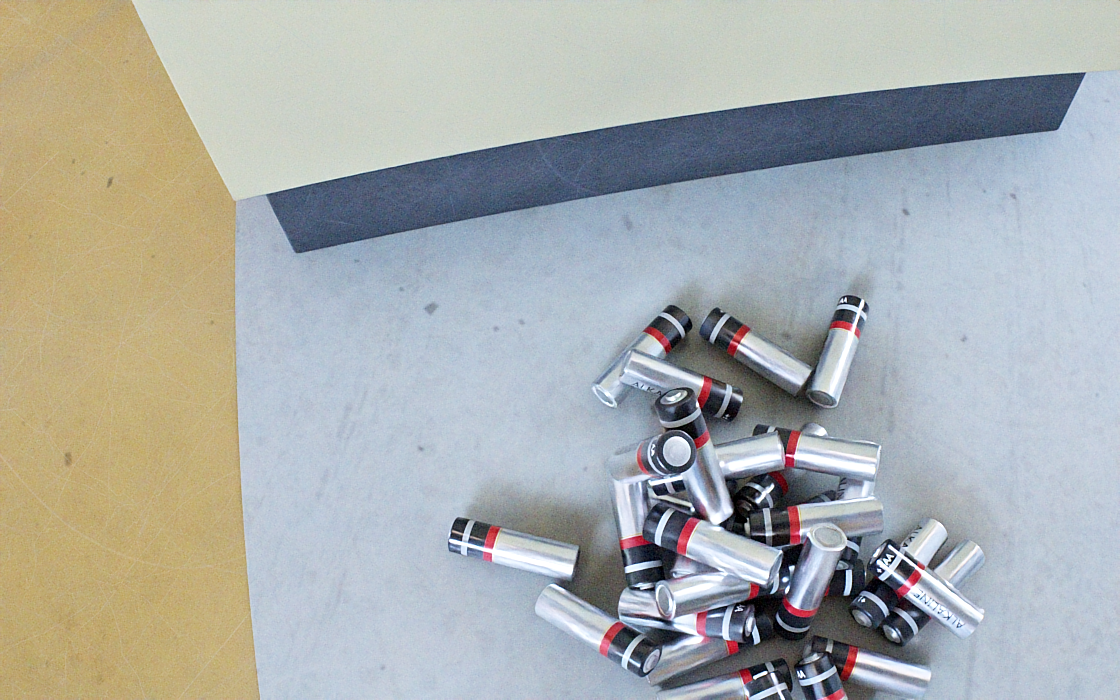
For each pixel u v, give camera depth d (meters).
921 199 0.435
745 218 0.435
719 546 0.320
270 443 0.396
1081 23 0.362
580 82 0.359
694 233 0.432
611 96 0.369
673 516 0.331
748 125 0.415
